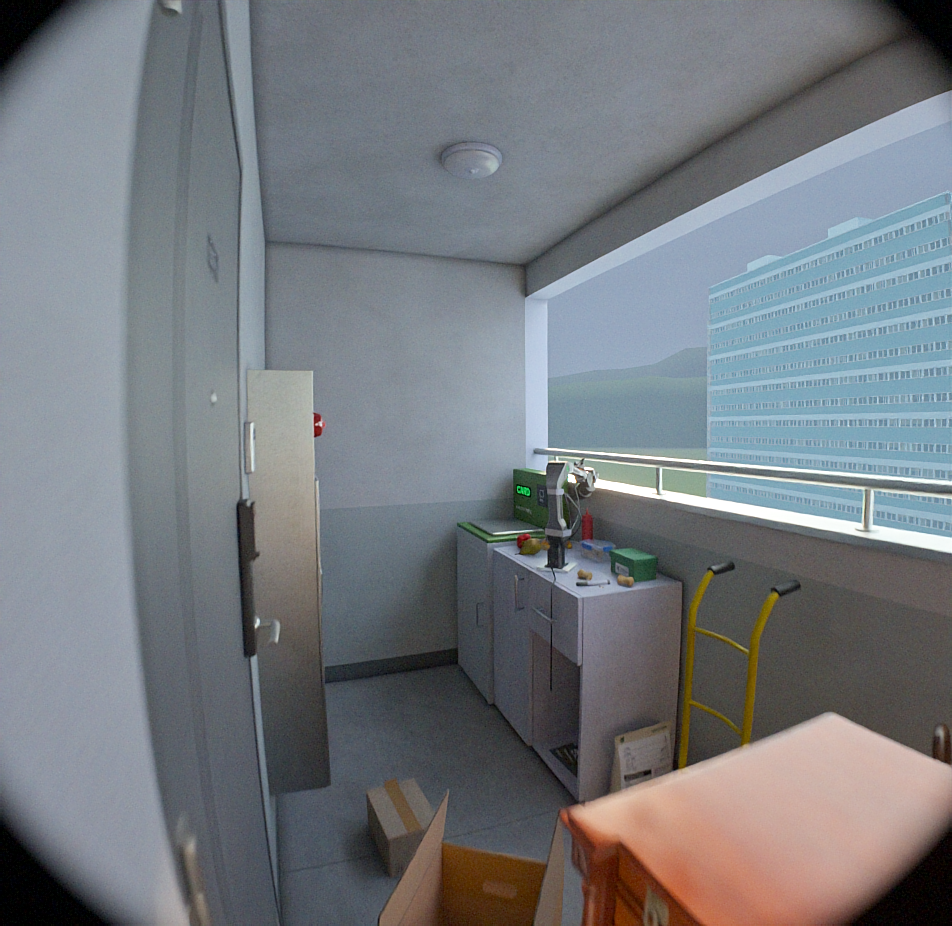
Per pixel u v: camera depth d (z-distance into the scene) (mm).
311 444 1538
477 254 3000
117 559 317
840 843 456
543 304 3271
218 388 883
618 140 1751
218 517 846
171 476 506
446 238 2735
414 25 1192
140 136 353
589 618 1824
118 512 324
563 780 1953
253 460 1354
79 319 260
